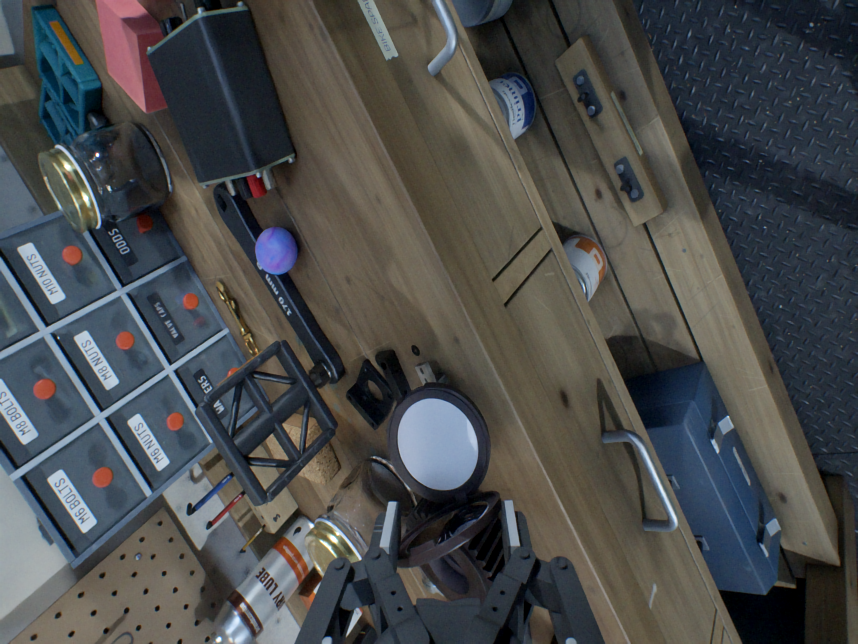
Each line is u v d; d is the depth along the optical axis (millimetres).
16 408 448
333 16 304
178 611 631
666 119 832
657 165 834
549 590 229
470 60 454
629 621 373
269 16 322
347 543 423
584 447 441
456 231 337
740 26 869
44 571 573
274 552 675
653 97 802
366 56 316
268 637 719
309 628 205
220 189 436
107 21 406
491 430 362
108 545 618
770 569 895
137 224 533
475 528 260
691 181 849
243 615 616
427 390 314
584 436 445
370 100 309
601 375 488
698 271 867
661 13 934
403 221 325
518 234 445
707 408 884
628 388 1018
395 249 342
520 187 464
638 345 1004
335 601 217
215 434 375
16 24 675
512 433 348
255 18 331
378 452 490
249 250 450
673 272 895
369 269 371
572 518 354
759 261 1010
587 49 792
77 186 446
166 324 548
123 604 596
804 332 1014
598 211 935
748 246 1011
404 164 317
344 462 551
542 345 432
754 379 886
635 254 925
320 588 224
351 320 417
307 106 336
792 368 1059
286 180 389
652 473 443
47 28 503
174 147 484
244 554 722
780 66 859
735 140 947
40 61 552
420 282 341
